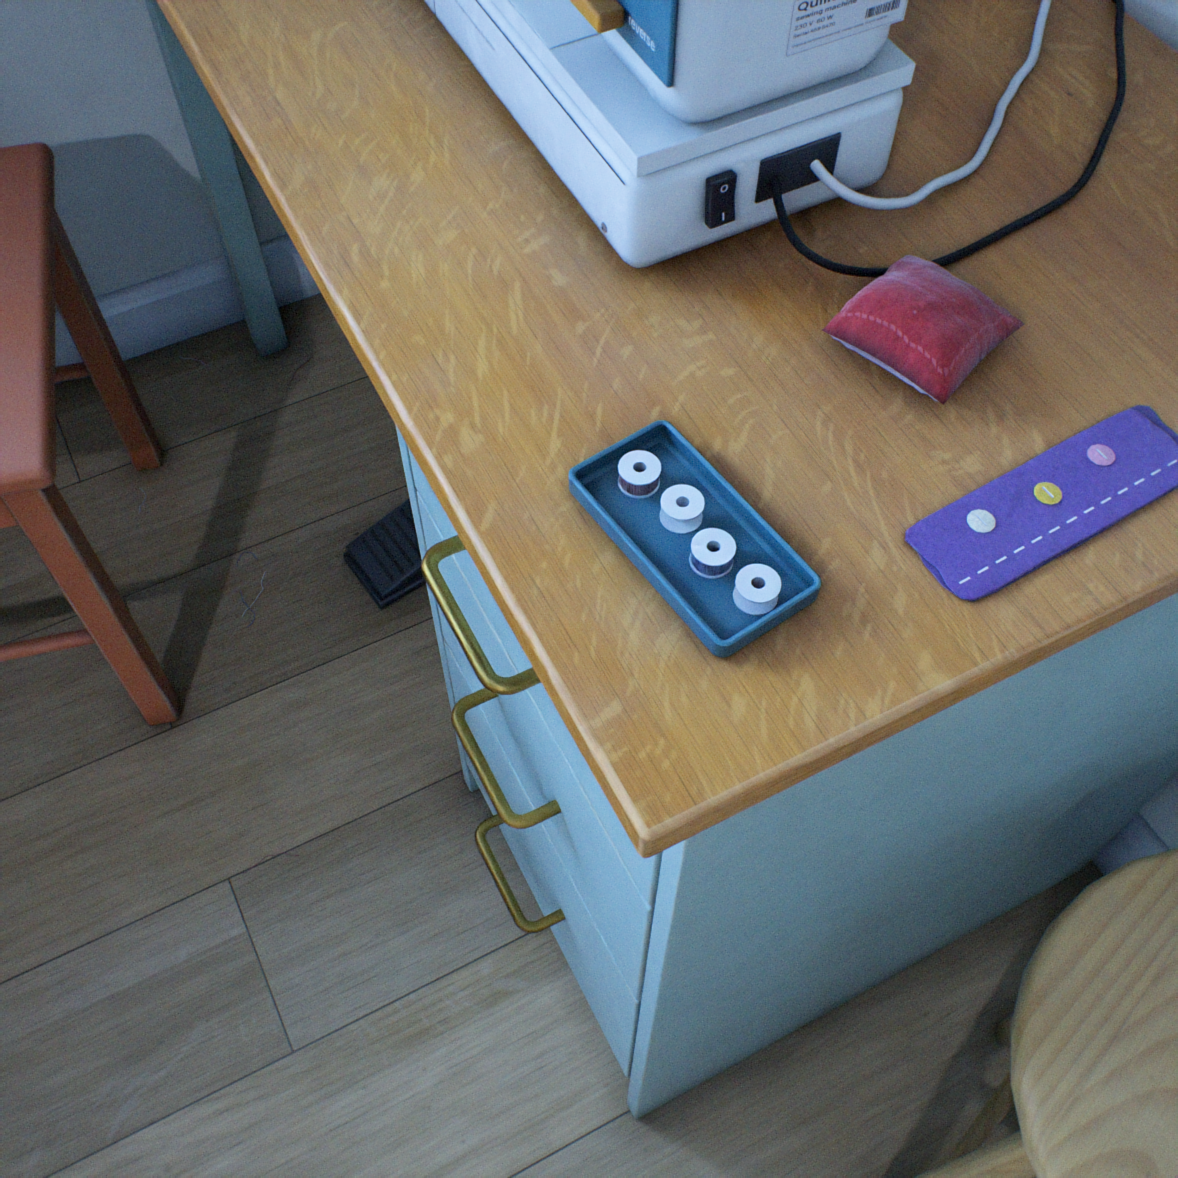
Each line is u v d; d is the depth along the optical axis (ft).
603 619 1.842
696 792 1.692
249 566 4.816
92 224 4.893
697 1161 3.666
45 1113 3.734
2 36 4.200
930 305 2.019
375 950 4.004
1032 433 2.039
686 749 1.727
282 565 4.819
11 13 4.158
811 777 1.902
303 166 2.400
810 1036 3.861
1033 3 2.700
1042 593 1.868
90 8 4.265
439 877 4.137
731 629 1.818
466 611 2.861
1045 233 2.301
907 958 3.819
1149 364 2.123
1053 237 2.295
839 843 2.302
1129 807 3.609
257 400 5.279
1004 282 2.230
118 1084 3.780
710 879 2.073
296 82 2.543
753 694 1.774
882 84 2.131
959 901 3.458
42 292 3.559
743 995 3.007
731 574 1.870
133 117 4.637
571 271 2.243
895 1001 3.920
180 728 4.435
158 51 4.491
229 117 2.502
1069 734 2.512
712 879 2.079
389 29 2.643
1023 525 1.925
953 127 2.468
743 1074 3.799
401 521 4.762
